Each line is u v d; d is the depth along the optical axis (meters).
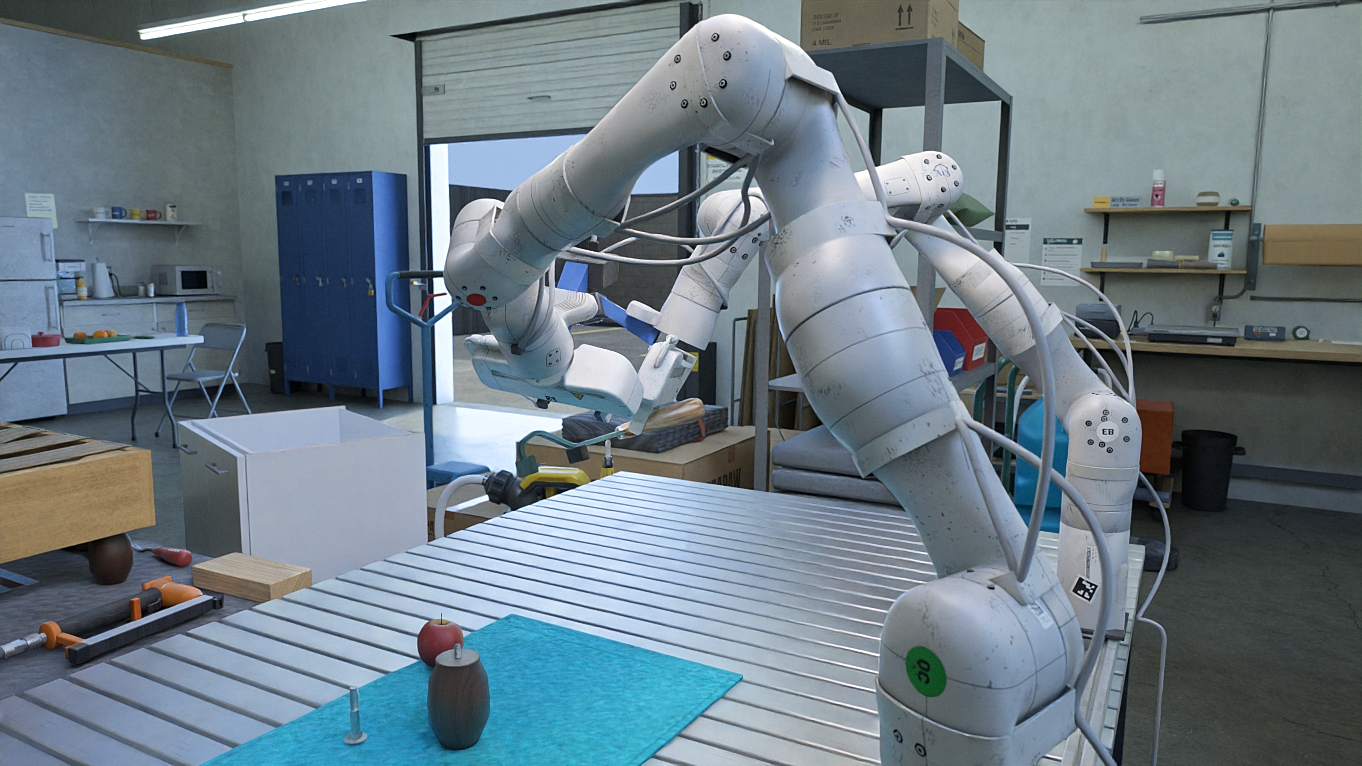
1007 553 0.533
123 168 8.088
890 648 0.550
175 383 8.042
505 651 1.289
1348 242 4.531
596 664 1.251
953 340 2.788
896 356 0.577
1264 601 3.611
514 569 1.636
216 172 8.845
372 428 2.795
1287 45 4.820
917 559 1.712
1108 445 1.268
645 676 1.217
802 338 0.605
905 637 0.537
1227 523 4.678
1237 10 4.851
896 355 0.577
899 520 1.965
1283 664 3.049
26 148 7.416
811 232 0.623
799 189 0.671
